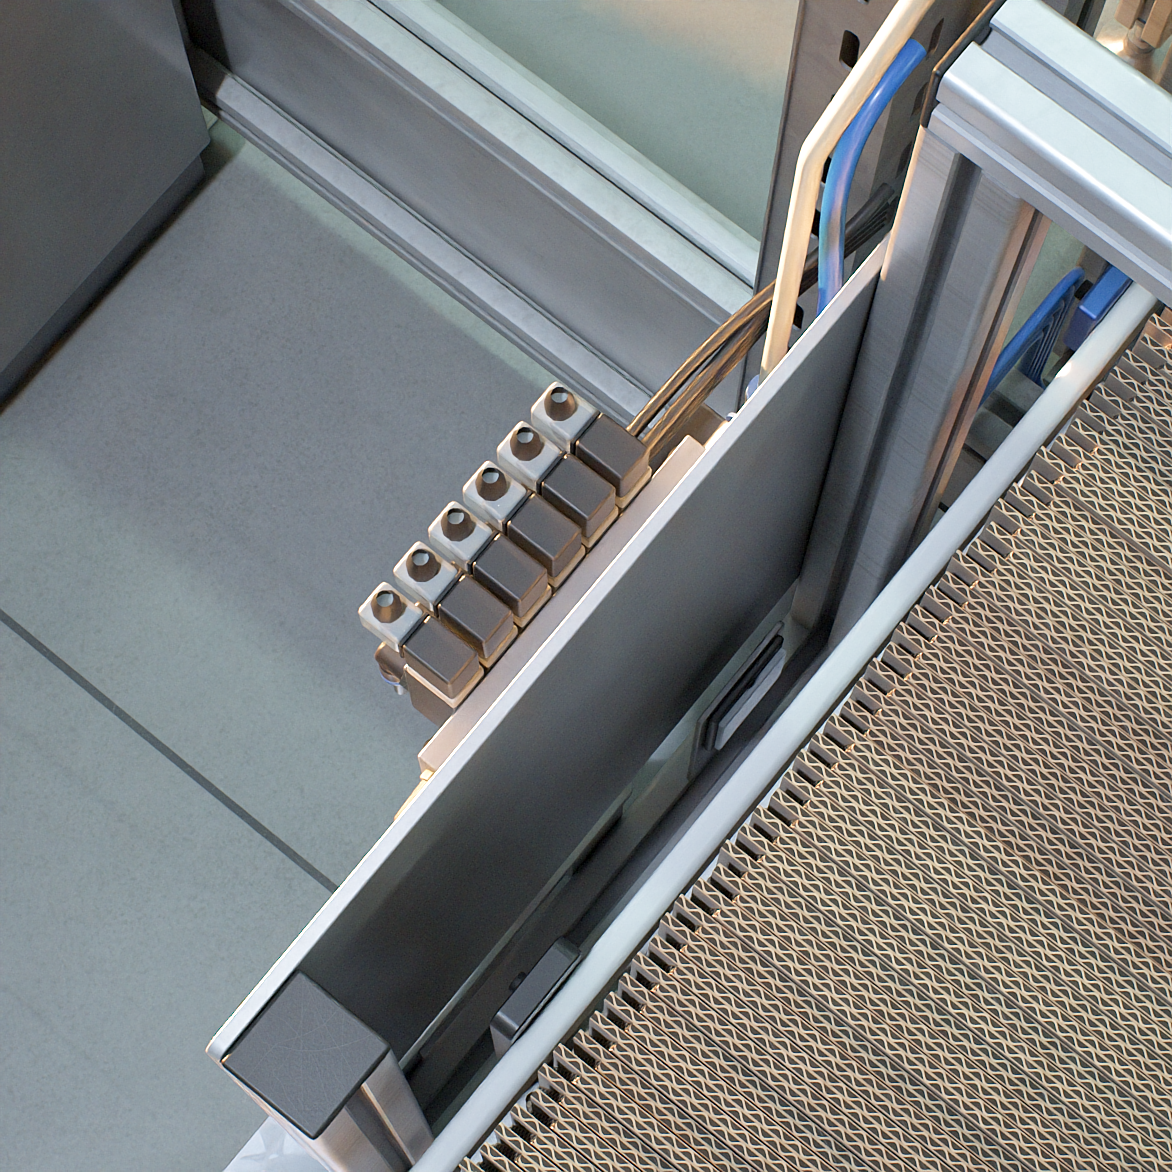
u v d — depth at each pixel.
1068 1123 0.988
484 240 2.011
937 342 1.076
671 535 1.065
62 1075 2.023
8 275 1.977
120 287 2.168
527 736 1.089
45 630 2.103
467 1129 1.069
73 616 2.105
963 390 1.132
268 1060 0.994
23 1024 2.032
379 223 2.063
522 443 1.086
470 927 1.296
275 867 2.060
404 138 1.949
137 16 1.880
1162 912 1.006
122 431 2.140
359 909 1.031
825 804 1.015
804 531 1.363
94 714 2.087
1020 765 1.017
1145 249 0.900
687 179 2.191
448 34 1.769
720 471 1.063
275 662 2.097
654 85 2.210
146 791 2.074
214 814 2.070
